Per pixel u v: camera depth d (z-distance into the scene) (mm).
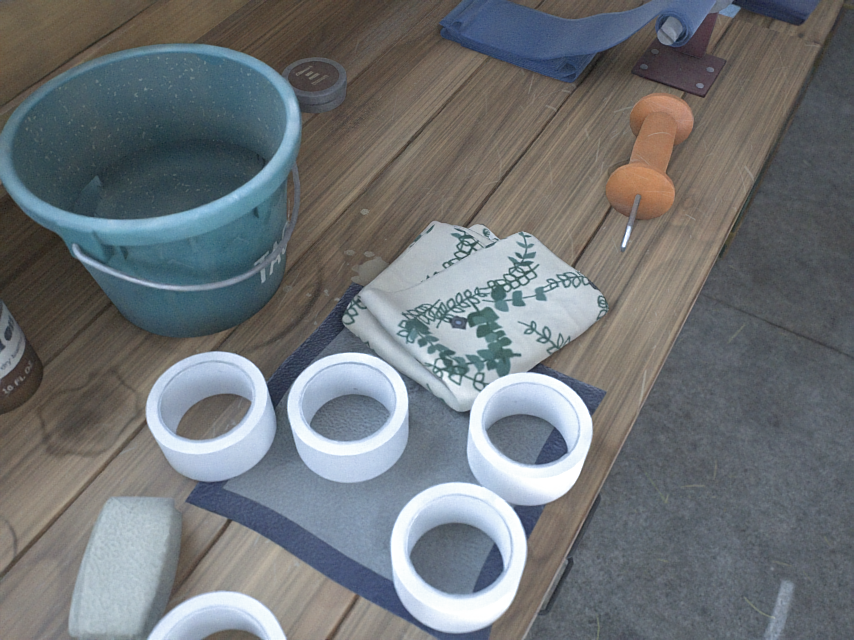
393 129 949
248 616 549
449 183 892
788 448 1707
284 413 706
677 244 838
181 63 740
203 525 642
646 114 897
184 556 626
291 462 677
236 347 751
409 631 593
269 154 767
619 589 1517
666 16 884
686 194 885
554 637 1461
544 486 627
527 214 863
